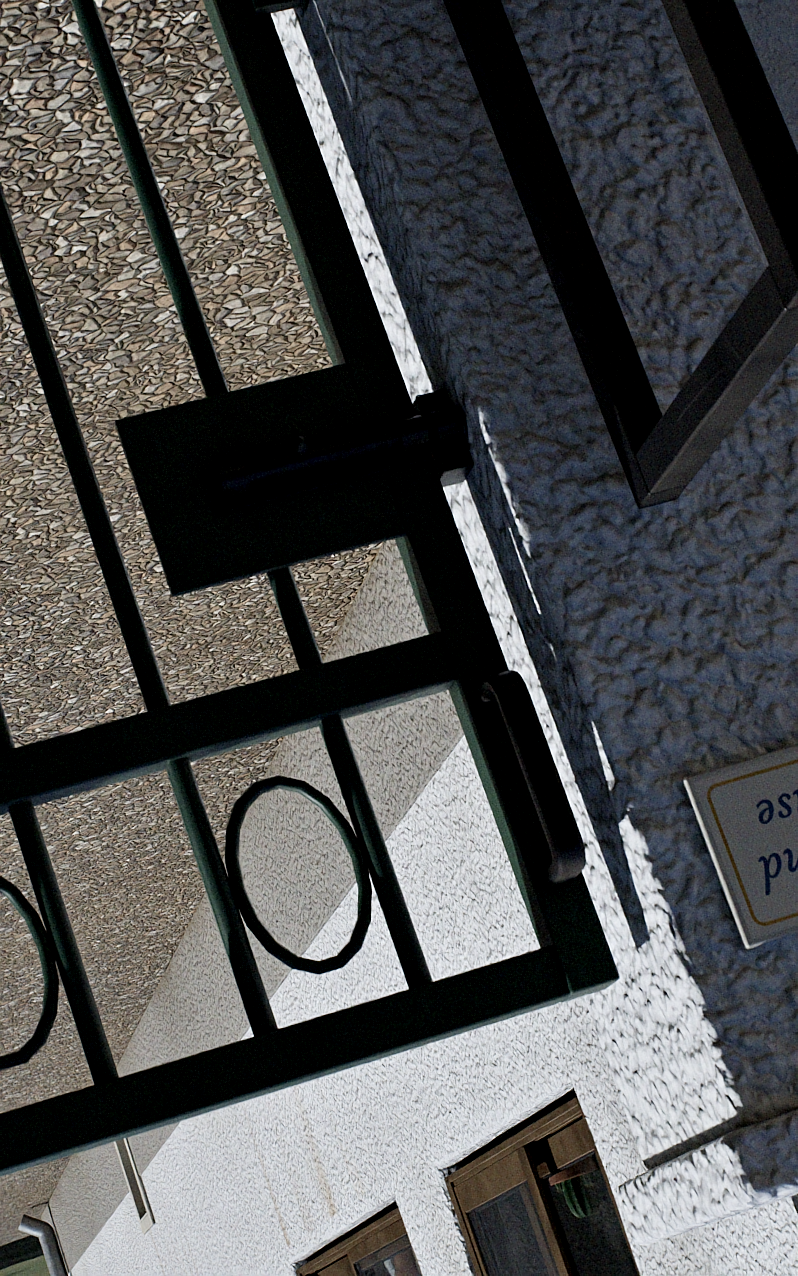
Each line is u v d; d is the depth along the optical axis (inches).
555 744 63.78
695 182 65.42
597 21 66.36
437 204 64.10
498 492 62.84
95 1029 58.85
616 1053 65.61
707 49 51.78
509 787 61.70
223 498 62.53
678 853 60.17
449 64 65.31
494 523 63.72
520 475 62.32
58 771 60.23
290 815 219.11
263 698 61.52
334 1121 236.93
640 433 61.09
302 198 65.37
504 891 167.59
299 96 66.21
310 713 61.59
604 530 62.25
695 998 59.33
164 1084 58.51
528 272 63.94
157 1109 58.32
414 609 168.87
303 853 218.27
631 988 63.20
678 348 63.98
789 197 51.07
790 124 66.93
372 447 63.08
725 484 63.10
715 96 51.86
